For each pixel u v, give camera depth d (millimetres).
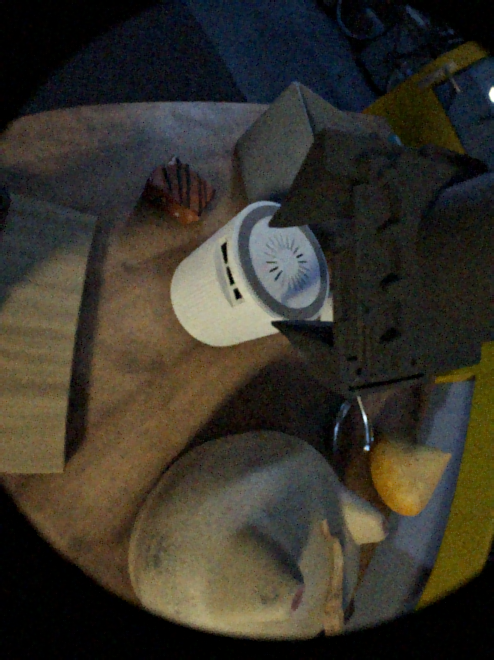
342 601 171
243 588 144
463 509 453
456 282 90
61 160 238
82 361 219
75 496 190
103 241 251
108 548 192
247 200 389
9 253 185
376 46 3468
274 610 132
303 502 197
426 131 1364
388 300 105
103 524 196
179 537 168
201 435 271
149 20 1357
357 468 412
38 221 203
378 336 104
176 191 285
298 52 2519
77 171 247
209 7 1770
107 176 266
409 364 126
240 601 140
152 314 268
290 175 329
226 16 1879
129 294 257
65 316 204
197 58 1549
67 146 244
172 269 292
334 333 115
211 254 228
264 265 221
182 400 267
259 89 1896
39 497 173
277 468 213
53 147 234
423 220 101
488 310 86
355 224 100
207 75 1571
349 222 397
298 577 143
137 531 199
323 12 3592
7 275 182
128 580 192
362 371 116
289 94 321
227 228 221
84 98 1035
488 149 3802
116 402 229
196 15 1647
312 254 266
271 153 349
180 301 269
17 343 178
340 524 206
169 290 285
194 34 1585
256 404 322
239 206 378
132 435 230
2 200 96
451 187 101
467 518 434
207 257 233
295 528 181
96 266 243
